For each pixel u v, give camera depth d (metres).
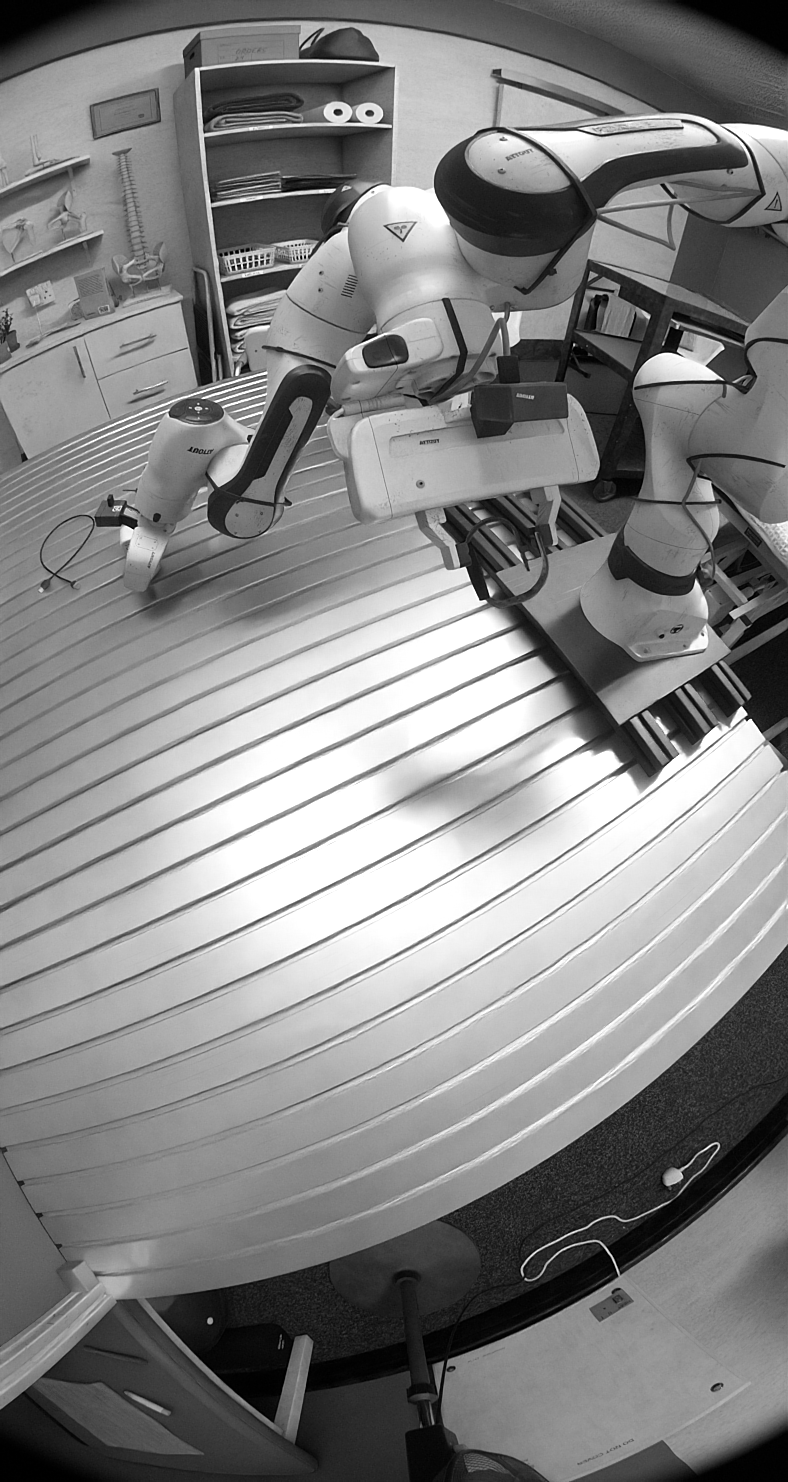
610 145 0.106
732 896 0.545
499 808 0.599
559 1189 0.885
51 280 1.186
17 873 0.538
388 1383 0.461
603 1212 0.836
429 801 0.602
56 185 0.743
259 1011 0.489
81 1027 0.461
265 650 0.693
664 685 0.631
